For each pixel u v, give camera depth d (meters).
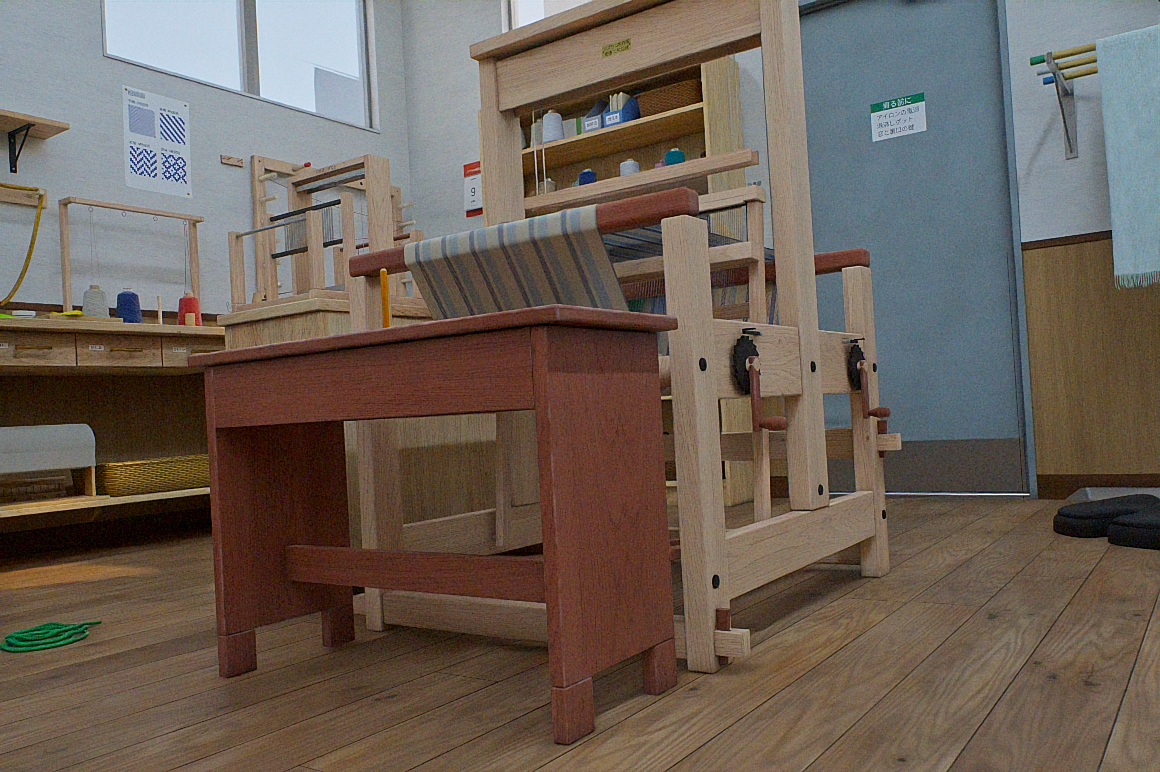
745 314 1.873
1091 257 3.254
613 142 4.166
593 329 1.240
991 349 3.507
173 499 3.901
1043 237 3.340
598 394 1.240
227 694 1.450
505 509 2.098
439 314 1.807
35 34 3.553
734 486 3.718
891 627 1.633
